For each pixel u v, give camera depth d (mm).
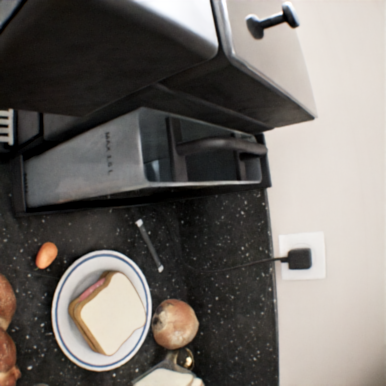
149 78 198
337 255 476
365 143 442
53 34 123
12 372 290
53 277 413
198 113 294
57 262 423
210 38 169
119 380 468
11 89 170
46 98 199
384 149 423
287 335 528
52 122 297
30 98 192
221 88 232
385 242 424
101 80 188
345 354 455
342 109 463
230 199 582
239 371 572
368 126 437
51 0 99
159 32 142
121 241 529
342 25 444
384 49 404
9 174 379
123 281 468
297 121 364
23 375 335
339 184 473
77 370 408
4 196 370
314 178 500
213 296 609
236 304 578
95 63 163
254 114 317
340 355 461
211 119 322
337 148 473
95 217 492
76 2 104
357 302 450
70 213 455
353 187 458
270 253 536
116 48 150
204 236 619
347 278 463
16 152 357
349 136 459
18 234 380
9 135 337
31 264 388
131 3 119
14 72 150
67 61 154
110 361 443
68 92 197
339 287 472
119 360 456
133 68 179
